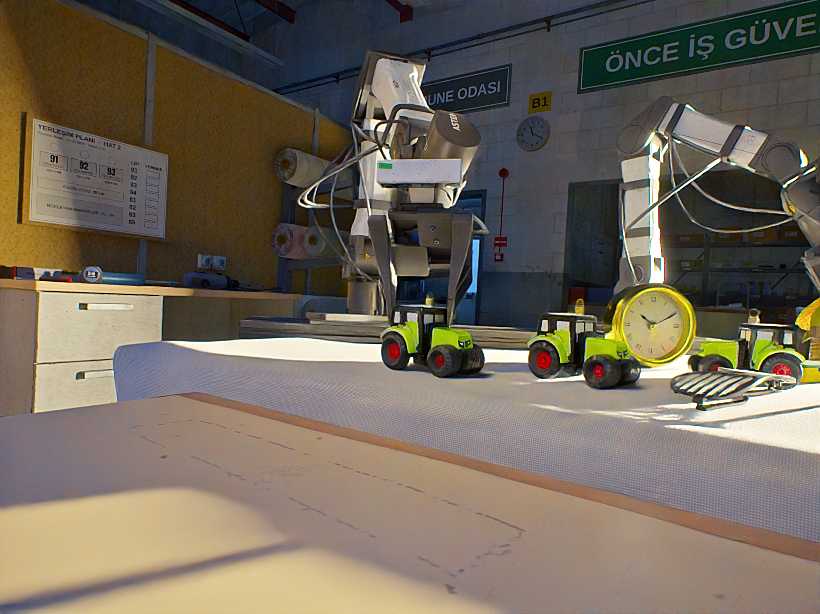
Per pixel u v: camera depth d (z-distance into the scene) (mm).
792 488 279
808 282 6716
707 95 4573
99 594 168
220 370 554
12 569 180
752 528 248
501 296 5643
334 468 303
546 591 185
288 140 3355
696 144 953
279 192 3318
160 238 2665
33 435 335
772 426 386
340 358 655
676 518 256
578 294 5482
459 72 5976
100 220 2424
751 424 389
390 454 336
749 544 232
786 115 4254
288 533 218
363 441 361
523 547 217
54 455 299
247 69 8089
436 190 631
